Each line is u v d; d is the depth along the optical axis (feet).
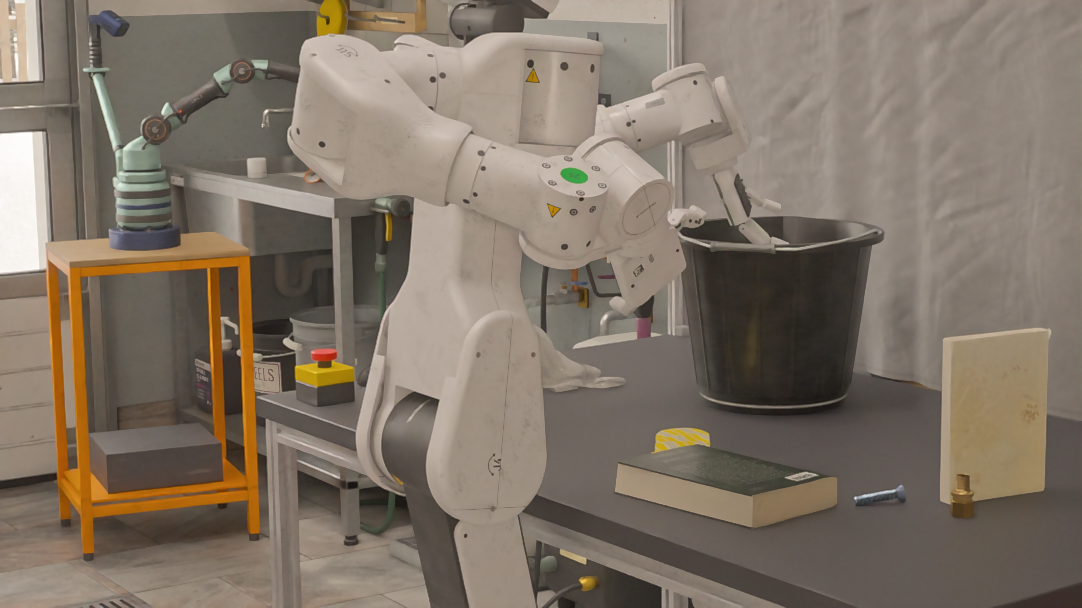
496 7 8.292
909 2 10.705
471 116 7.519
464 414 8.213
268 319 20.557
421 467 8.395
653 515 8.479
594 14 16.322
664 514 8.492
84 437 16.651
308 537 17.430
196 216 19.257
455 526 8.502
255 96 20.165
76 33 18.733
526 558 8.724
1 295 18.846
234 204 18.524
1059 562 7.765
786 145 11.567
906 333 10.995
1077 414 10.076
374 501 18.398
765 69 11.617
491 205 7.114
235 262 16.911
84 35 18.773
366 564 16.643
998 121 10.323
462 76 7.492
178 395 19.800
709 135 10.277
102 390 19.315
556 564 15.266
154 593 15.960
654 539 8.203
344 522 17.157
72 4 18.858
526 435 8.394
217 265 16.858
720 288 10.145
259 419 19.012
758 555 7.904
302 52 7.265
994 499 8.656
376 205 16.756
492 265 8.402
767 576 7.669
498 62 7.515
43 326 19.104
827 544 8.037
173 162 19.783
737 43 11.802
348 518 17.113
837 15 11.120
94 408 19.485
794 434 9.852
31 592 16.026
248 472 17.212
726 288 10.123
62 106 18.827
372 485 17.199
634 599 14.795
